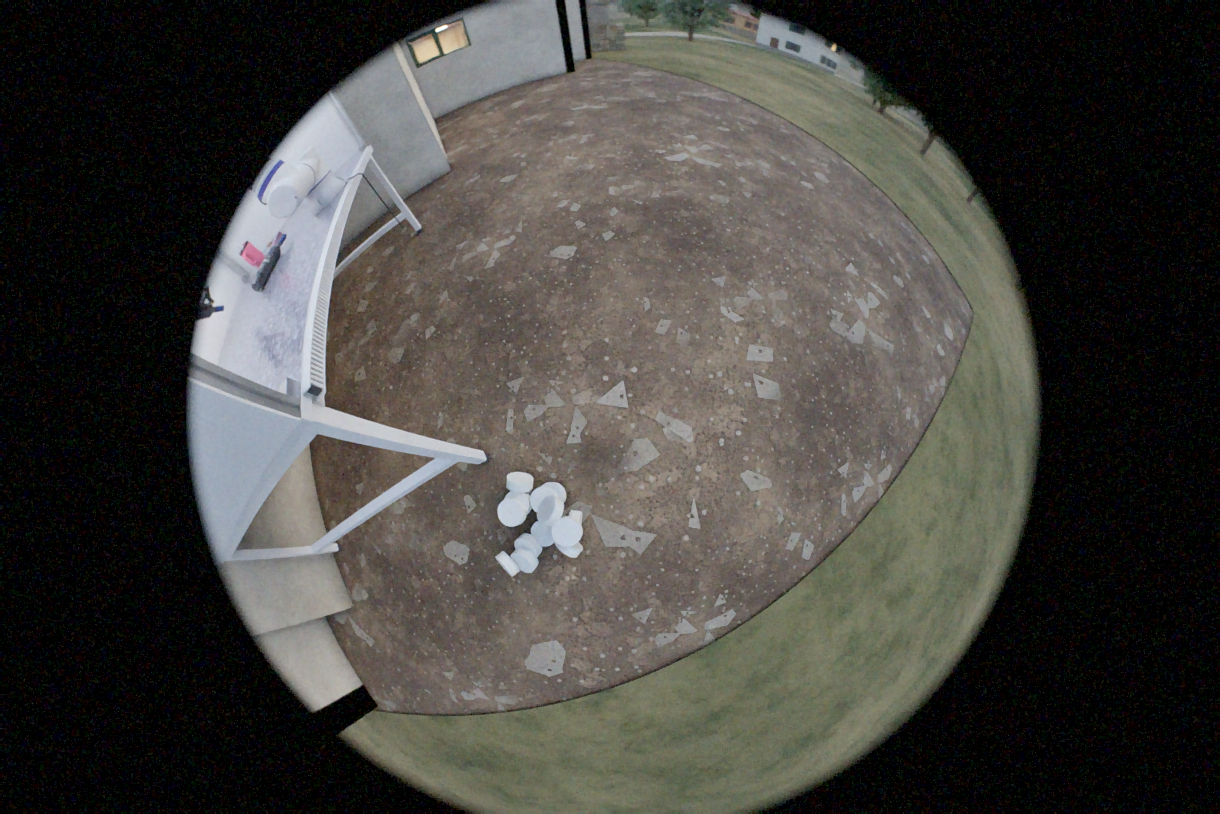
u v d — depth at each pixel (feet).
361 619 3.000
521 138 6.043
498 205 5.026
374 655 2.792
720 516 3.385
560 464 3.641
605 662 2.934
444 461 2.937
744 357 3.887
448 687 2.736
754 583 3.122
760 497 3.410
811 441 3.542
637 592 3.196
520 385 3.928
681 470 3.556
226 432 0.489
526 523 3.469
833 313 4.037
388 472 3.695
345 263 4.203
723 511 3.399
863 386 3.692
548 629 3.089
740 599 3.079
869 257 4.419
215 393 0.354
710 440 3.629
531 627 3.098
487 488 3.597
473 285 4.444
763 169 5.200
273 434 0.821
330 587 2.761
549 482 3.431
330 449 3.842
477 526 3.472
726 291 4.173
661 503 3.468
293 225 1.910
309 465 3.662
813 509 3.306
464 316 4.286
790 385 3.756
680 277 4.262
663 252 4.408
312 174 1.176
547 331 4.115
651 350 3.965
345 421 1.390
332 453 3.819
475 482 3.621
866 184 5.438
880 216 4.925
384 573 3.273
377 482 3.659
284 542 2.239
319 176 1.338
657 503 3.471
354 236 5.402
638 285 4.247
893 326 3.955
